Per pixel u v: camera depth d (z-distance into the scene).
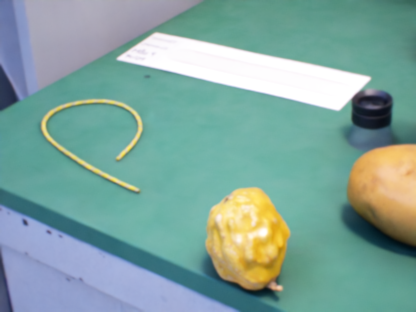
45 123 1.015
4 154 0.969
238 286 0.773
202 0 1.334
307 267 0.788
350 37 1.158
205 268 0.795
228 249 0.737
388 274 0.775
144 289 0.846
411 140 0.949
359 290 0.760
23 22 1.093
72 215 0.870
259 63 1.110
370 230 0.827
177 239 0.831
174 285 0.817
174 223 0.851
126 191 0.899
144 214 0.866
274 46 1.148
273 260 0.740
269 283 0.752
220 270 0.753
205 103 1.037
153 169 0.929
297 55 1.124
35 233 0.915
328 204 0.863
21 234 0.931
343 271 0.781
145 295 0.849
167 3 1.276
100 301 0.909
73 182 0.917
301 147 0.949
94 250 0.867
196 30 1.200
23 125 1.017
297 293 0.761
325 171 0.910
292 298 0.756
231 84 1.069
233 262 0.736
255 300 0.761
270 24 1.203
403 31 1.164
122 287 0.865
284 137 0.967
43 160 0.955
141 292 0.851
